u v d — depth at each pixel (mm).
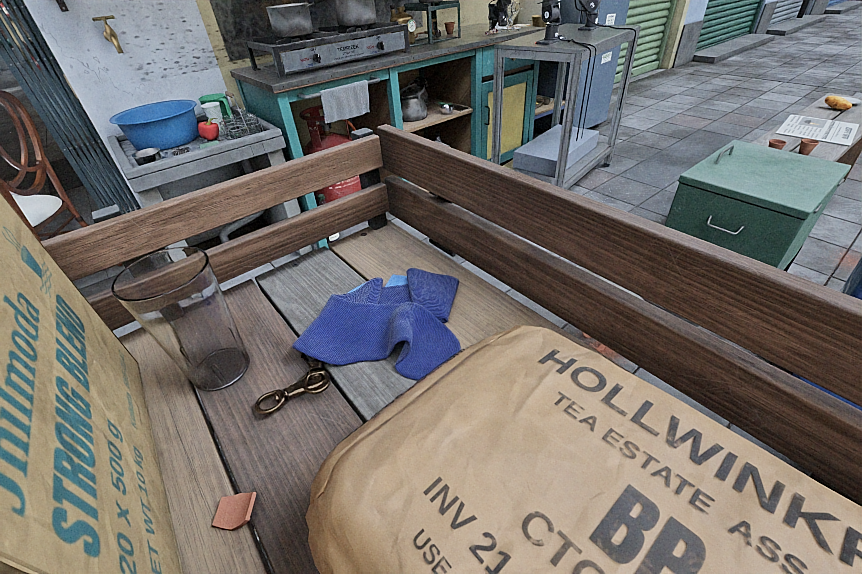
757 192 1237
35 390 244
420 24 2478
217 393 451
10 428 205
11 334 250
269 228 567
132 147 1712
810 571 176
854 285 1028
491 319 515
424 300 524
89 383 325
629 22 4057
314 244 2163
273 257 586
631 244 375
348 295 555
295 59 1643
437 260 625
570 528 196
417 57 1896
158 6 1681
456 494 214
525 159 2321
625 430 236
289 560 316
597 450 226
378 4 2259
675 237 344
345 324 507
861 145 2206
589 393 257
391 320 508
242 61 1973
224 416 426
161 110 1792
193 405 440
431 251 645
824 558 180
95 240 437
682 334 375
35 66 1588
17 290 287
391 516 210
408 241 673
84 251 435
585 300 452
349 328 504
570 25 2338
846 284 1188
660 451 224
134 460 335
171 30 1745
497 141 2247
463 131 2498
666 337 389
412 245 662
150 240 472
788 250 1244
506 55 1955
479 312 527
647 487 208
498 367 279
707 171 1372
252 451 392
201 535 335
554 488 211
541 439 232
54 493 212
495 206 501
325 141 2049
